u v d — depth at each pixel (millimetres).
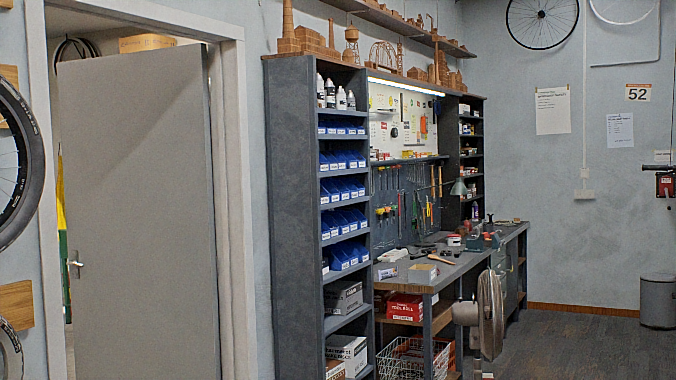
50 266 1882
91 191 3181
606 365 4357
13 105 1532
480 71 5951
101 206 3153
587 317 5556
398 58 4192
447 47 5179
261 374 2932
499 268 4740
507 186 5921
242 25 2777
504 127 5890
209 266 2838
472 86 5997
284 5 2874
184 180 2870
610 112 5466
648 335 4994
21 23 1803
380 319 3465
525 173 5836
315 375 2907
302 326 2918
